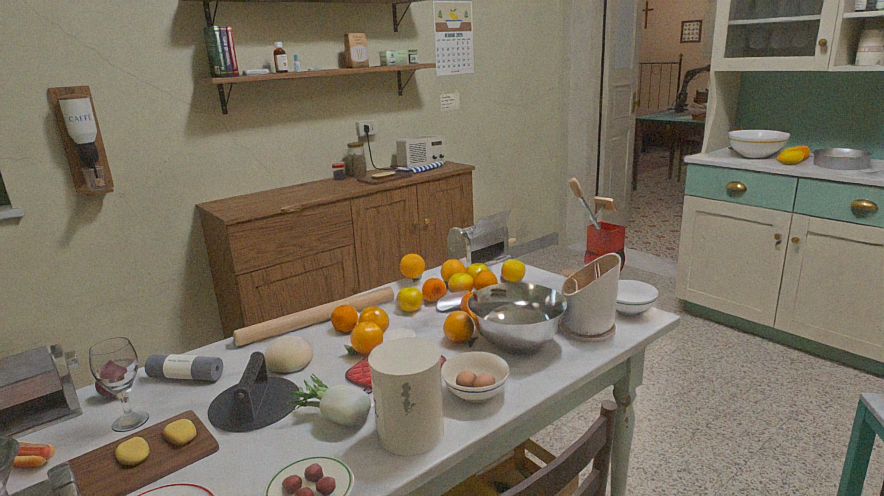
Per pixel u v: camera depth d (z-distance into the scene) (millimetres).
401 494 976
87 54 2252
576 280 1488
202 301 2777
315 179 3012
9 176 2185
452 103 3480
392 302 1673
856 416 1265
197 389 1280
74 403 1199
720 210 2875
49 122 2225
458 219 3223
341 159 3083
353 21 2941
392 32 3102
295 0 2632
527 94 3877
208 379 1293
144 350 2655
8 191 2193
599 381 1454
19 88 2143
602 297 1363
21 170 2204
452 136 3541
